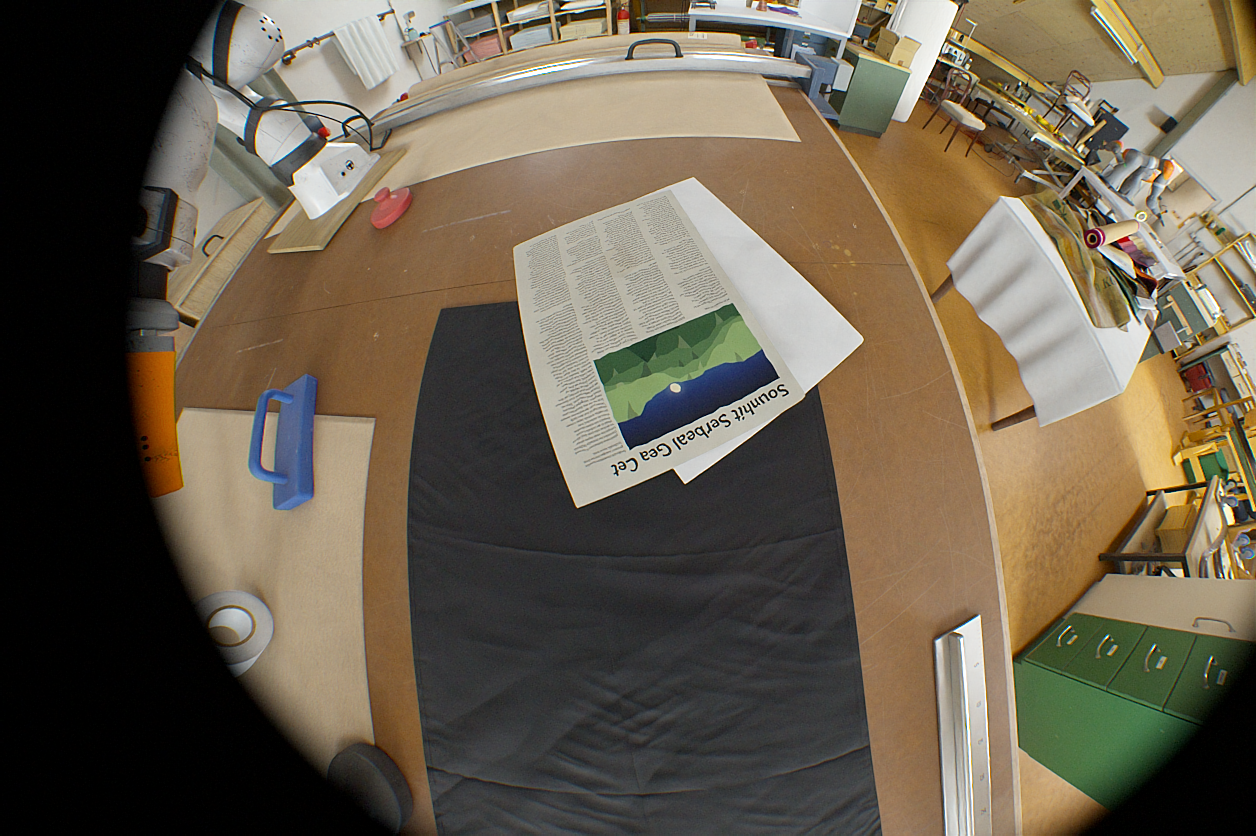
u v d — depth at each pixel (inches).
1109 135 100.98
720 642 6.59
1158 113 66.22
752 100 22.17
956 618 7.00
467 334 10.18
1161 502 34.40
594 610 6.57
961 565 8.10
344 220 12.10
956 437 10.70
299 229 10.63
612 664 5.70
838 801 3.27
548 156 16.19
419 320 10.06
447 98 17.01
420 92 26.51
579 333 10.91
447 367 9.38
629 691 5.29
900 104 104.55
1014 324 40.57
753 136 18.84
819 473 9.66
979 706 4.77
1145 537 30.14
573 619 6.27
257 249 9.46
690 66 21.68
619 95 21.05
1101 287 30.57
